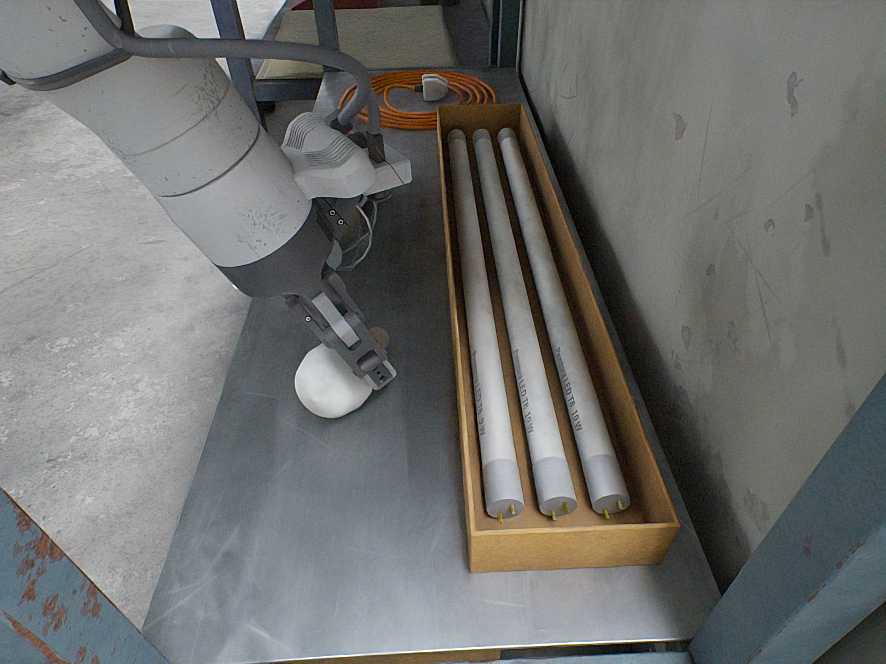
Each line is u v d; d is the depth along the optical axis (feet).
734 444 1.181
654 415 1.600
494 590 1.193
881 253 0.785
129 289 3.336
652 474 1.233
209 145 0.936
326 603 1.177
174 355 2.930
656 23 1.496
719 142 1.195
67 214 3.951
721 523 1.251
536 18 3.031
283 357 1.704
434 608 1.167
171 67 0.856
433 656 1.712
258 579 1.216
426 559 1.242
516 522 1.293
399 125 2.893
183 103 0.887
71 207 4.019
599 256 2.055
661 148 1.486
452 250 2.090
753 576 0.884
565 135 2.490
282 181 1.057
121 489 2.360
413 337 1.762
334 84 3.373
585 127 2.177
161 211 3.976
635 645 1.851
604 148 1.955
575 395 1.468
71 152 4.651
